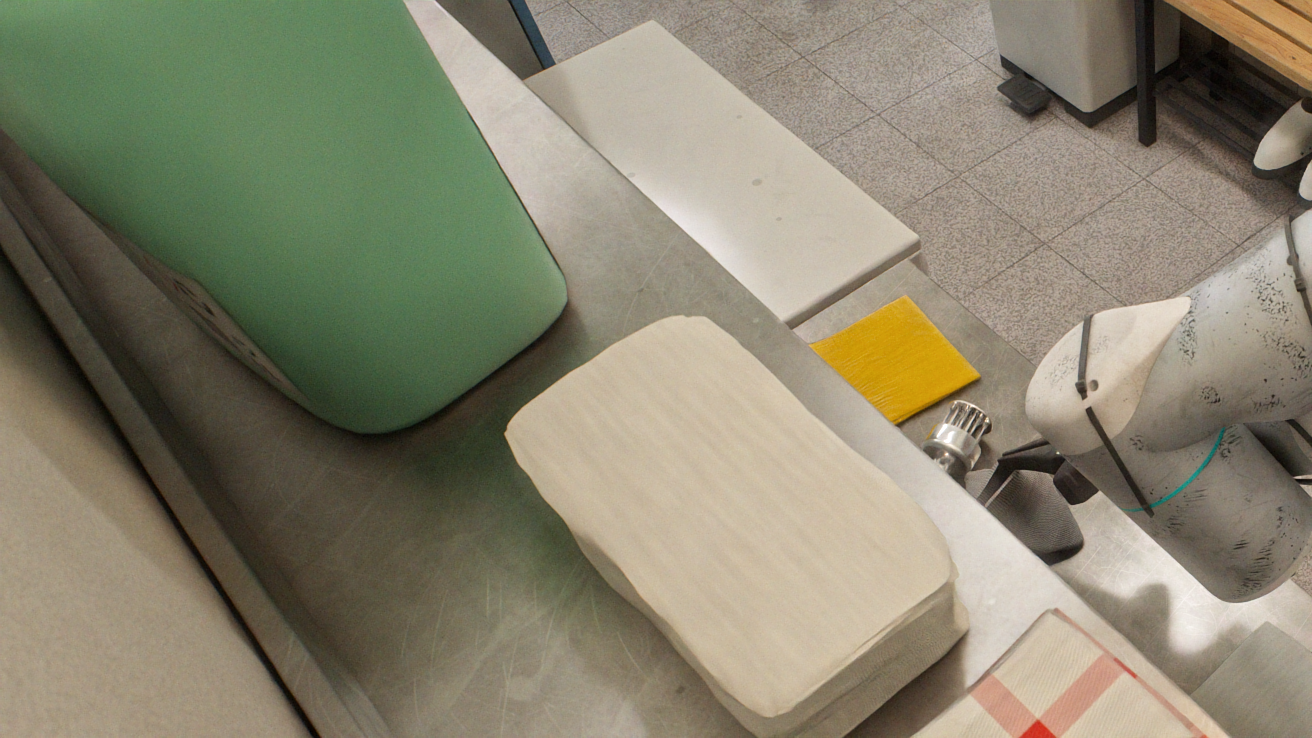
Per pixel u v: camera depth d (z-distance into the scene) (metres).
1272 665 1.127
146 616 0.379
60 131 0.414
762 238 1.437
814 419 0.513
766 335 0.600
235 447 0.554
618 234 0.636
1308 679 1.120
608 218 0.643
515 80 0.704
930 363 1.312
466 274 0.537
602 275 0.619
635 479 0.490
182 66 0.411
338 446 0.556
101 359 0.529
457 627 0.505
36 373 0.477
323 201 0.471
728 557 0.471
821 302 1.391
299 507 0.537
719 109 1.565
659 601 0.460
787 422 0.507
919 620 0.477
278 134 0.446
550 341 0.594
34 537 0.344
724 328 0.602
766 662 0.446
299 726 0.441
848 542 0.477
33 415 0.431
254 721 0.398
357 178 0.478
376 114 0.472
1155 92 2.711
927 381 1.298
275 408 0.567
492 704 0.487
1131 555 1.191
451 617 0.508
